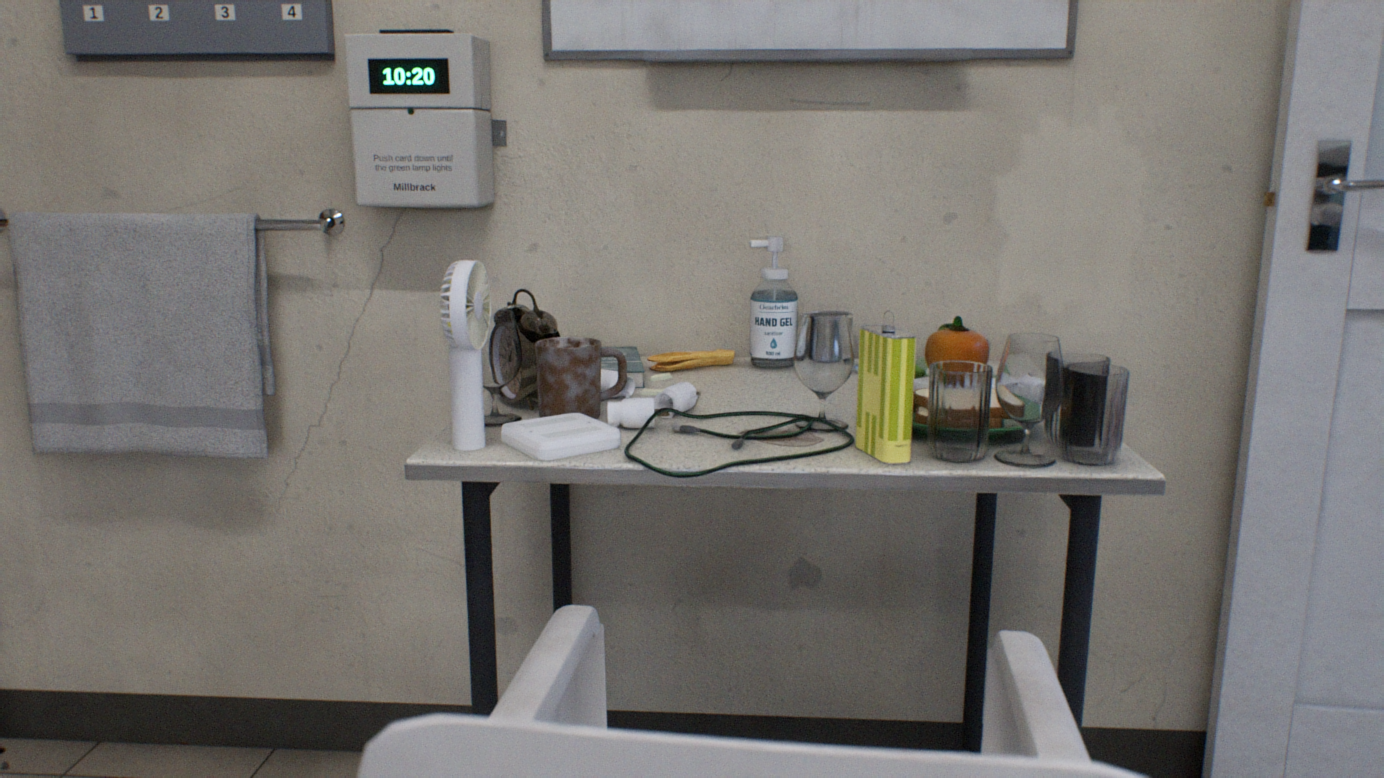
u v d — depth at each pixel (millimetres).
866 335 1175
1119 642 1829
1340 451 1576
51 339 1741
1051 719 886
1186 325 1708
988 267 1709
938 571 1823
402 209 1751
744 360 1721
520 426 1233
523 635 1899
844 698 1885
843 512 1812
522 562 1869
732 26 1643
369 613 1909
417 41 1583
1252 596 1626
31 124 1761
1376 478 1576
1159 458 1757
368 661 1930
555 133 1709
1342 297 1518
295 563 1898
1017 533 1800
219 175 1758
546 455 1168
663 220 1727
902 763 551
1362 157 1476
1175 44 1620
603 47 1662
